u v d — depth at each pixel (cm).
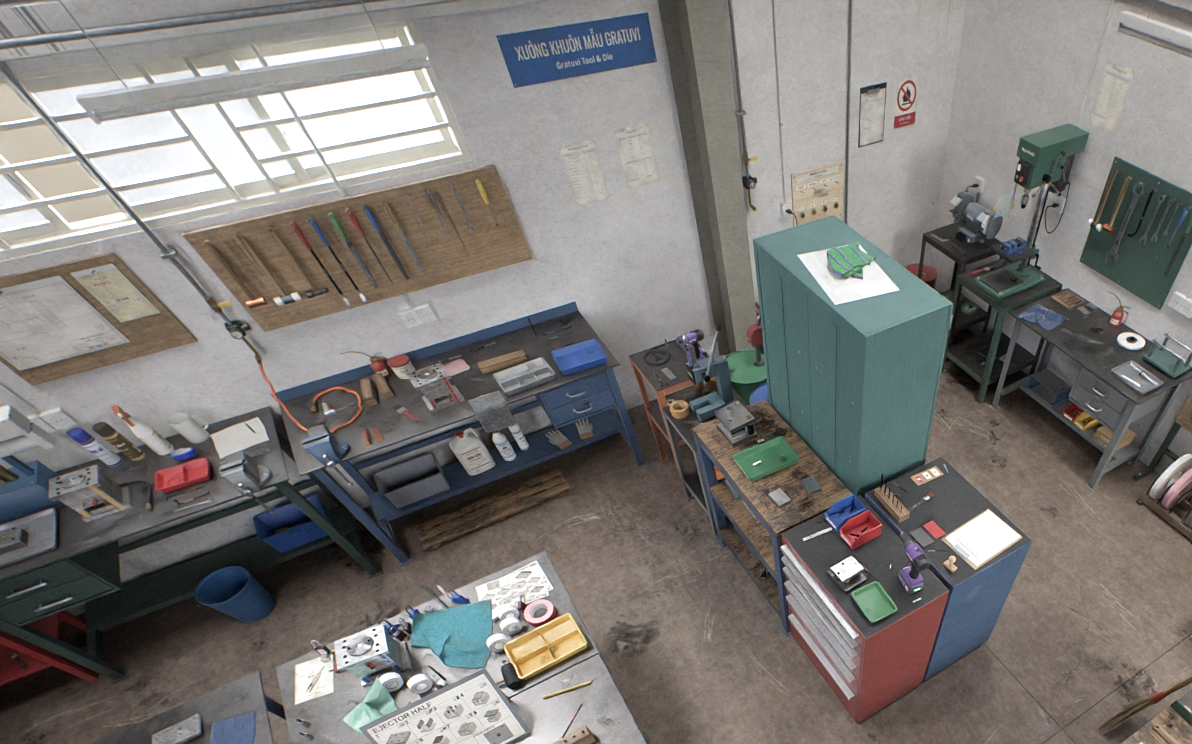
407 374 336.8
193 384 320.8
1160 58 326.5
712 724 336.1
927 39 406.3
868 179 454.3
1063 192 408.6
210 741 241.3
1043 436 470.4
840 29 372.9
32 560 283.9
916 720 339.6
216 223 284.5
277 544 369.2
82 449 314.6
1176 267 368.6
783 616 355.6
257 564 369.6
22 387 287.1
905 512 285.2
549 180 344.4
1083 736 336.1
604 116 337.7
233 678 346.0
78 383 296.6
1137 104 346.2
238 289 301.5
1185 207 345.1
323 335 336.8
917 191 485.7
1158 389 377.2
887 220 489.1
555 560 396.1
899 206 486.1
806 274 255.5
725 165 357.7
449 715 229.6
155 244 278.6
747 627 370.9
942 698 347.2
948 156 474.2
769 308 289.6
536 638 271.7
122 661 350.5
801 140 406.7
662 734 332.4
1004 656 363.0
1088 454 460.2
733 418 314.4
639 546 403.7
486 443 433.1
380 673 256.0
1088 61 357.3
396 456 397.1
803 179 424.7
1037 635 371.5
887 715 340.9
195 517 364.7
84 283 273.3
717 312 460.7
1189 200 345.5
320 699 254.1
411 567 390.8
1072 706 345.9
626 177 364.5
